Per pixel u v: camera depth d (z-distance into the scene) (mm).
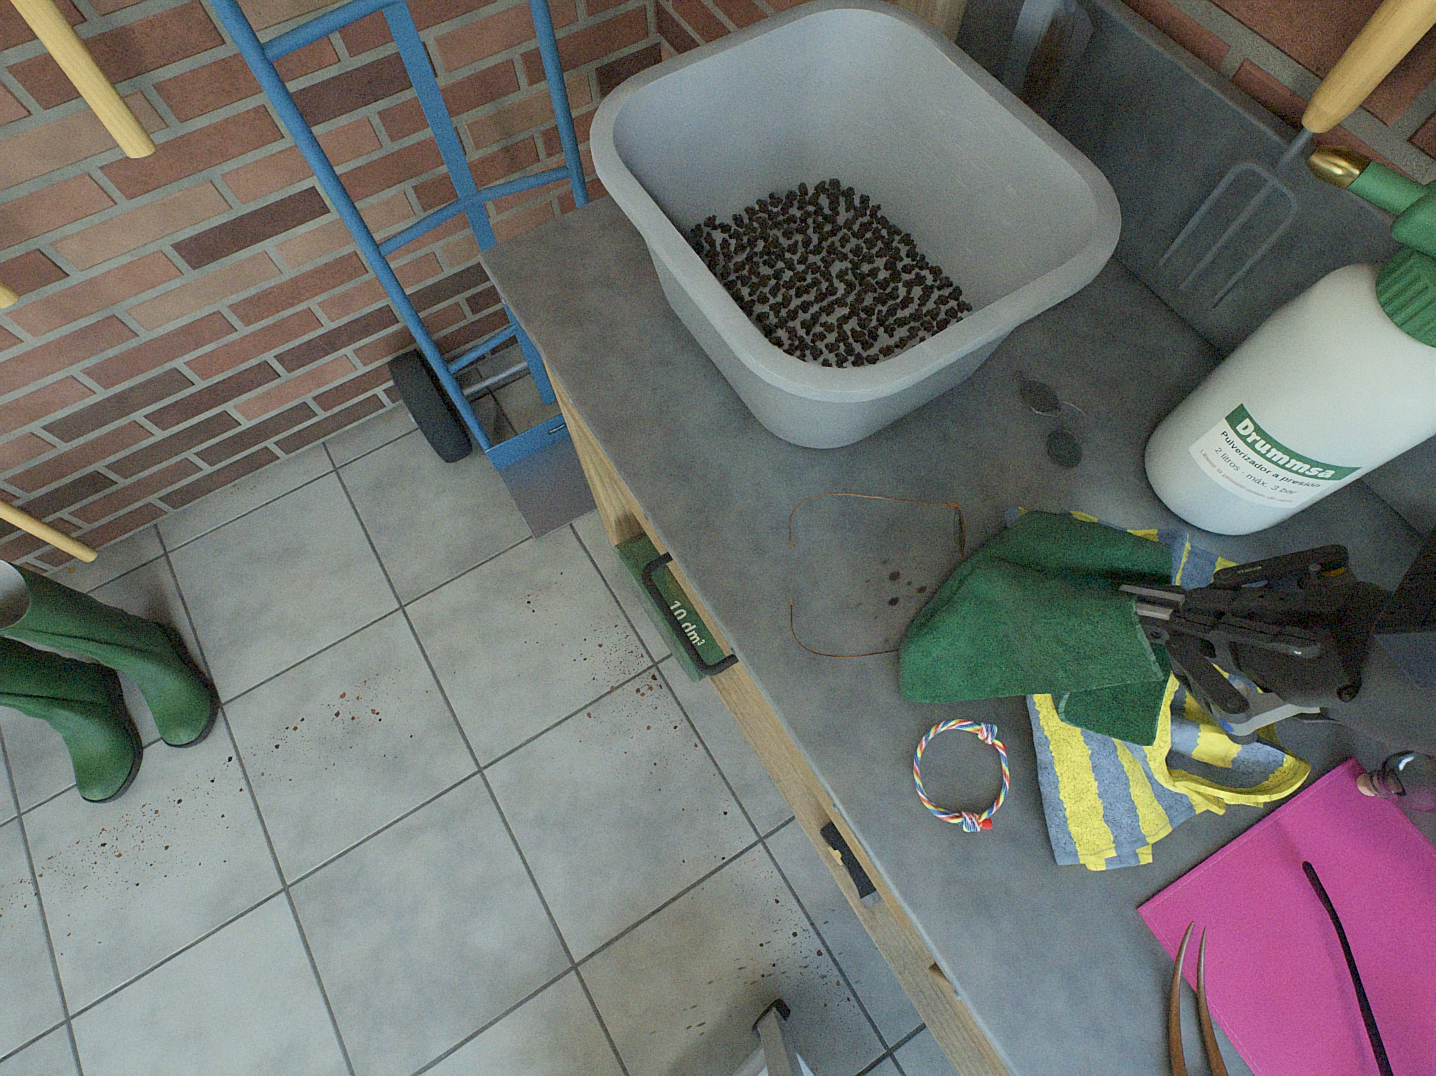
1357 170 380
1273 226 550
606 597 1494
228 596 1506
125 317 1188
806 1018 1206
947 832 493
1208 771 476
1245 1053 441
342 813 1340
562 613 1482
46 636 1165
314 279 1311
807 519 584
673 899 1279
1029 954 465
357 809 1342
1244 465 498
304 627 1478
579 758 1372
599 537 1546
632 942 1253
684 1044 1195
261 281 1261
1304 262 544
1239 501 524
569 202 1478
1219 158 559
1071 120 650
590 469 1006
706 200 673
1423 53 454
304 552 1542
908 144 639
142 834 1330
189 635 1475
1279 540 572
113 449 1369
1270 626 349
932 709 525
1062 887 479
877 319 642
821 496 592
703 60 572
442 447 1467
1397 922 467
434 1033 1205
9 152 939
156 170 1043
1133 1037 447
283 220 1198
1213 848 487
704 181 656
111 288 1138
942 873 483
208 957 1252
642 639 1460
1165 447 562
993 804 496
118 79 938
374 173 1216
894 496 591
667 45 1290
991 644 502
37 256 1049
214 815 1341
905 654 516
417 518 1569
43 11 772
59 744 1395
